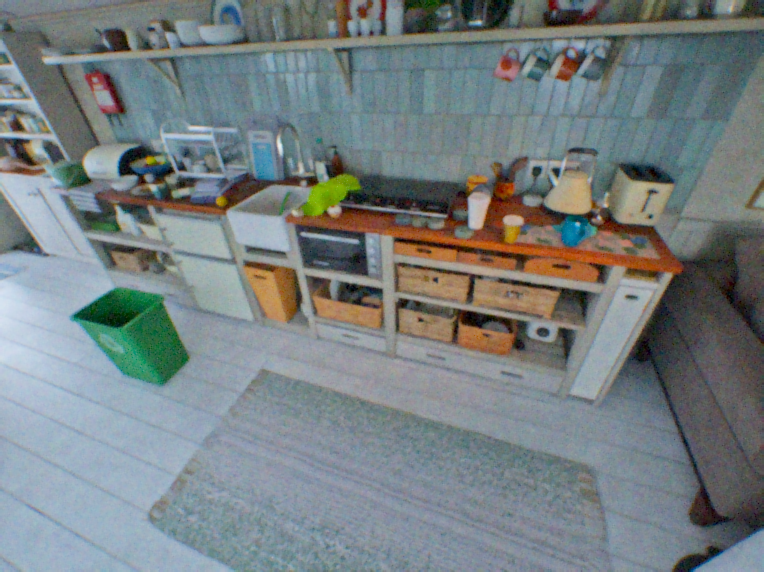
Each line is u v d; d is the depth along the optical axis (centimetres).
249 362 207.0
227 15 178.7
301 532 131.9
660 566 119.4
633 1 127.0
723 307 132.6
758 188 144.7
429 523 132.8
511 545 125.9
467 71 157.5
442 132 176.4
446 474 148.0
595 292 140.1
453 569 120.7
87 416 179.4
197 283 228.1
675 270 120.7
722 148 142.4
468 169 182.6
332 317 206.3
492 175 180.1
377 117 183.3
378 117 183.1
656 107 141.8
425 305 197.2
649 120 145.0
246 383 193.8
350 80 176.3
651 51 132.7
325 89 184.2
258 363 206.0
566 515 133.1
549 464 149.7
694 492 138.4
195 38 172.9
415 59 162.0
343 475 149.1
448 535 129.4
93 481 151.4
